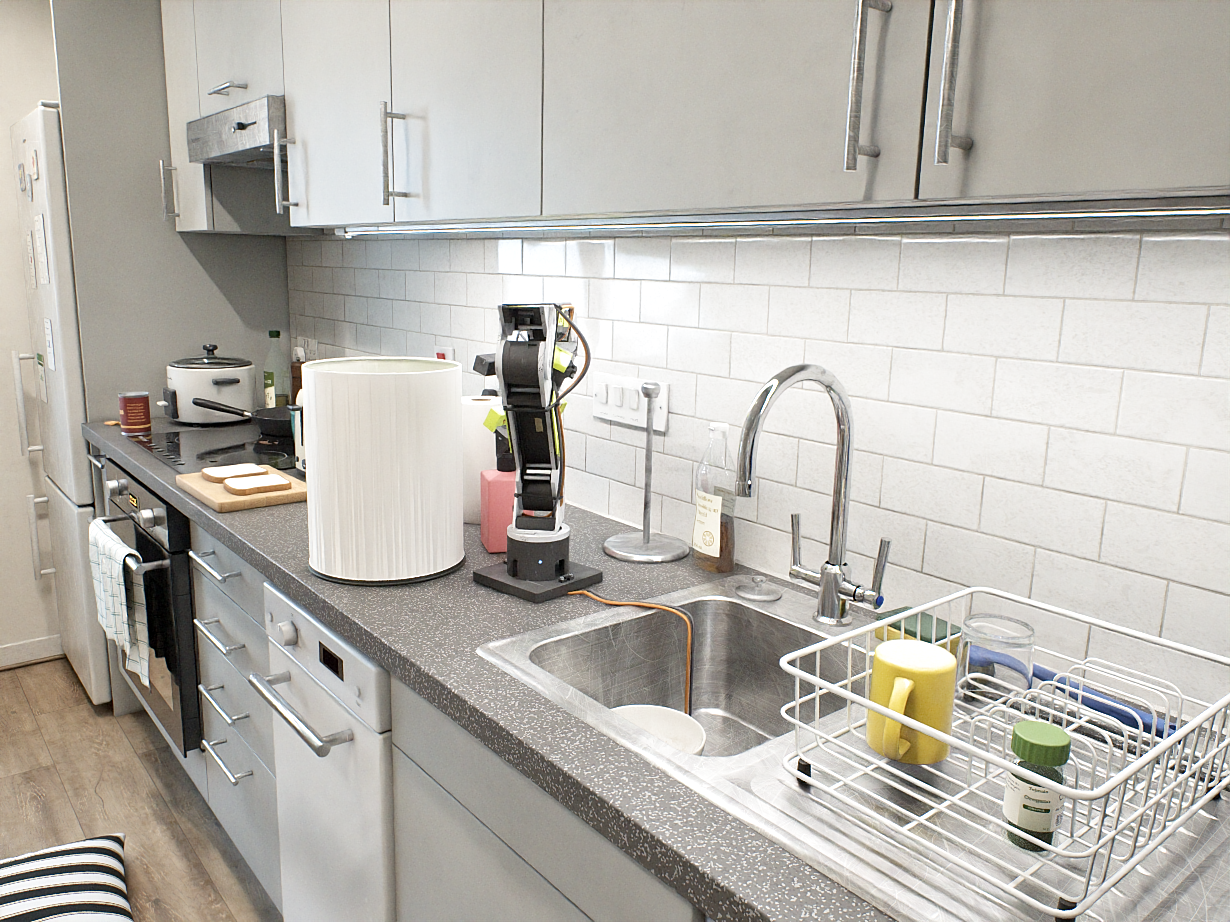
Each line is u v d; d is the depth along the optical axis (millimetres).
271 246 2906
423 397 1366
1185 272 984
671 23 1079
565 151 1258
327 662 1413
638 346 1678
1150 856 792
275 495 1823
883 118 878
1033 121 770
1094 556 1089
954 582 1235
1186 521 1009
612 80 1169
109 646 2806
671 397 1625
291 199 2021
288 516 1753
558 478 1398
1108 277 1044
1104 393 1061
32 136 2599
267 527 1679
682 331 1585
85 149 2552
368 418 1342
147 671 2168
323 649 1420
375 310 2492
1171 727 982
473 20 1397
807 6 930
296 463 2086
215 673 1983
